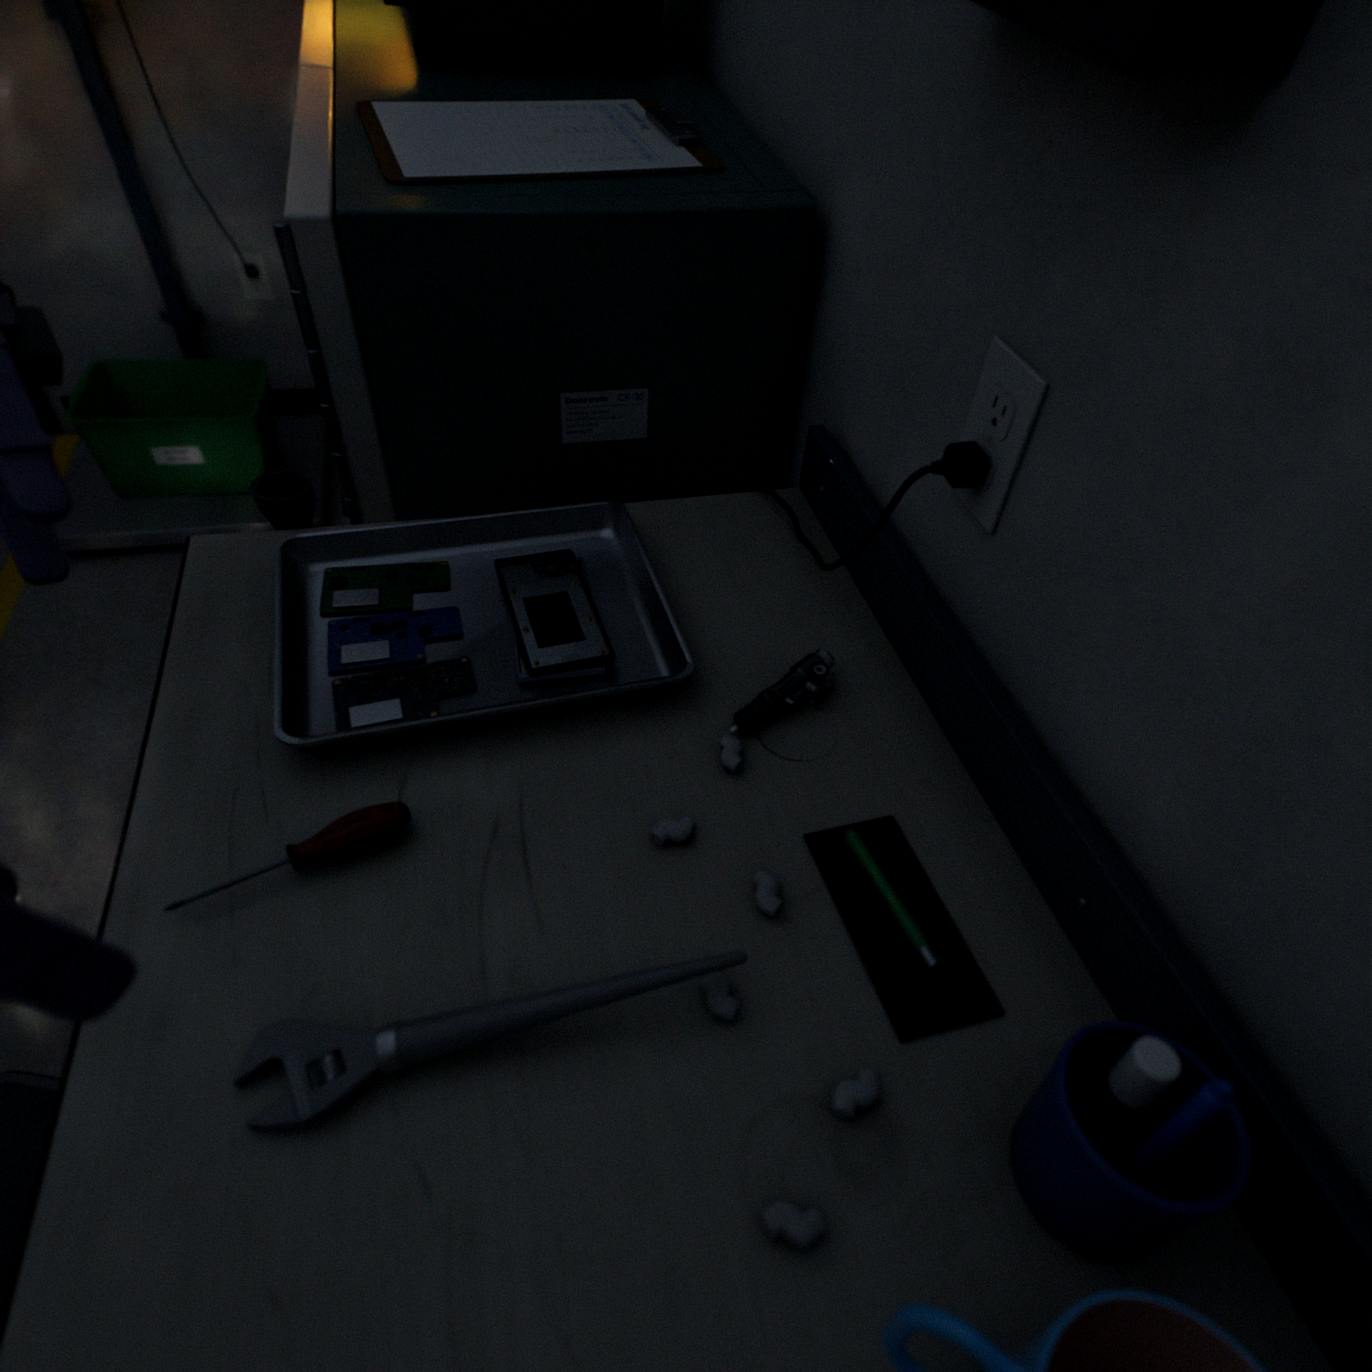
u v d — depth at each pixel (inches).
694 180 34.65
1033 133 23.00
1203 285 18.56
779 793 26.41
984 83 24.71
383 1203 18.62
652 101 41.02
